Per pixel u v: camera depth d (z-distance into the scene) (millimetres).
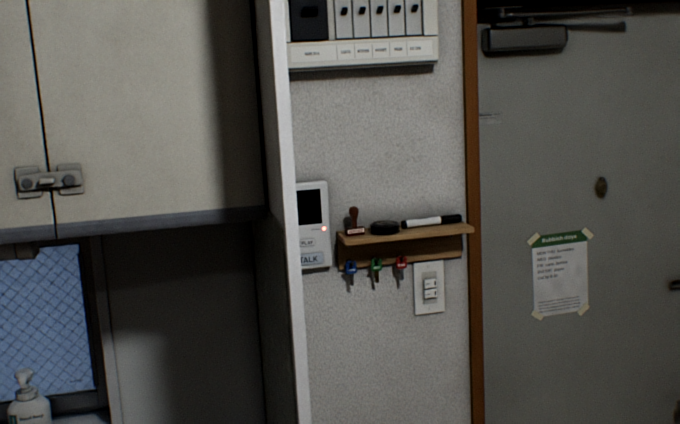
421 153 1626
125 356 1562
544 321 1898
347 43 1489
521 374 1910
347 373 1678
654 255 1933
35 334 1613
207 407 1619
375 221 1631
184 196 1187
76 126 1135
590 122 1830
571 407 1958
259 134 1196
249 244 1577
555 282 1885
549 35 1721
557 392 1941
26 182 1121
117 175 1160
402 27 1512
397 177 1624
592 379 1957
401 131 1608
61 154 1137
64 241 1586
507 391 1909
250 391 1633
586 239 1882
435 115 1618
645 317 1959
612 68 1818
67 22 1108
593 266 1900
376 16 1497
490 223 1820
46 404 1569
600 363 1954
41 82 1114
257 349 1620
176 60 1149
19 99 1112
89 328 1614
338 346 1662
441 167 1641
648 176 1890
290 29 1473
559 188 1843
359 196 1613
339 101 1569
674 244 1940
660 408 2018
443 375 1729
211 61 1161
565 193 1849
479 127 1772
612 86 1827
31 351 1618
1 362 1608
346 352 1668
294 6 1459
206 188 1192
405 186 1631
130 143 1156
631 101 1844
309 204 1566
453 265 1687
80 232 1161
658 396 2010
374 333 1675
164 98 1155
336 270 1631
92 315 1624
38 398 1565
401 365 1702
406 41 1514
